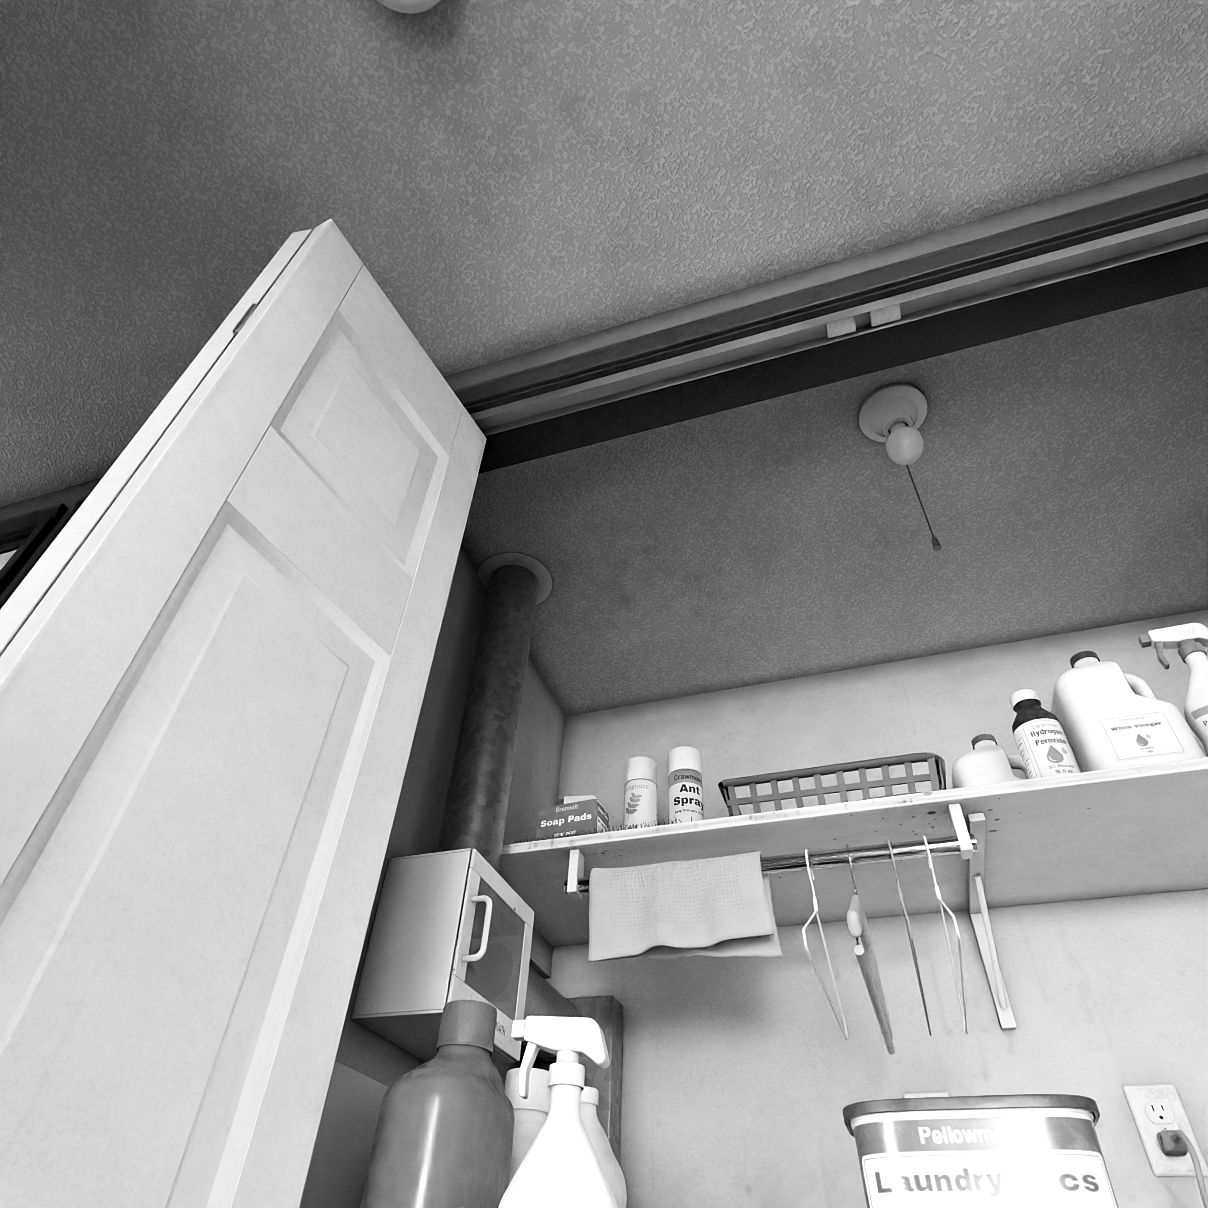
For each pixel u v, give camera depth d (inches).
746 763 70.66
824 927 59.19
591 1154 27.57
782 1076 53.60
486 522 62.57
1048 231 40.94
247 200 45.63
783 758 69.81
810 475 58.10
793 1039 54.88
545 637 72.28
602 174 43.91
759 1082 53.79
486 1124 30.41
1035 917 55.17
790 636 70.91
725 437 56.01
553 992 54.24
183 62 40.82
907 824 48.35
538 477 59.18
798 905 57.33
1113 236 40.23
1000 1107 24.26
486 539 63.88
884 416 52.61
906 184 43.69
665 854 52.40
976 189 43.74
